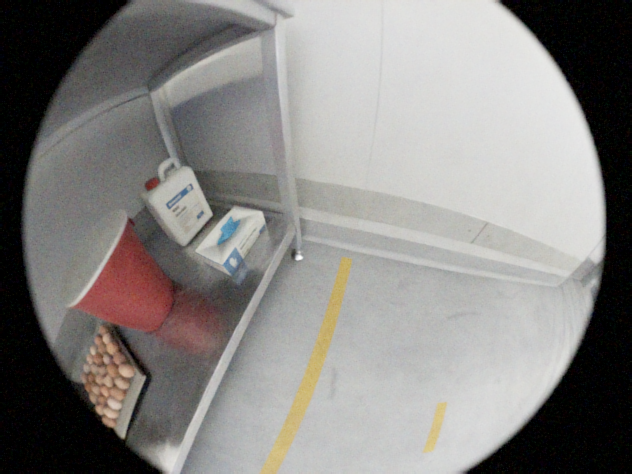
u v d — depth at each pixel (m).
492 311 0.447
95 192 0.287
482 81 0.180
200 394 0.190
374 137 0.428
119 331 0.229
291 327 0.532
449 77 0.224
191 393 0.185
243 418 0.271
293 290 0.640
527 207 0.306
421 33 0.170
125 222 0.216
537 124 0.135
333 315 0.562
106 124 0.244
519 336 0.292
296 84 0.376
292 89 0.390
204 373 0.231
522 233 0.372
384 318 0.538
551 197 0.209
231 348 0.303
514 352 0.253
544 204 0.245
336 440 0.225
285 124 0.352
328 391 0.364
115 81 0.120
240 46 0.298
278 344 0.485
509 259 0.481
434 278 0.634
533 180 0.241
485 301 0.495
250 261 0.462
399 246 0.693
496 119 0.224
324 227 0.762
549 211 0.238
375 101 0.354
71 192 0.172
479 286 0.558
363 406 0.313
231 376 0.382
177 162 0.426
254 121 0.496
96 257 0.145
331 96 0.380
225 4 0.070
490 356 0.306
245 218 0.499
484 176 0.351
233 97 0.441
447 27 0.122
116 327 0.233
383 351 0.449
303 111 0.434
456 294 0.558
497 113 0.212
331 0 0.162
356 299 0.604
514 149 0.239
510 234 0.405
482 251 0.533
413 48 0.211
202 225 0.554
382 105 0.355
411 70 0.257
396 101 0.333
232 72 0.370
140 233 0.543
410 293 0.599
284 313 0.570
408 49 0.218
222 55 0.322
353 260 0.736
